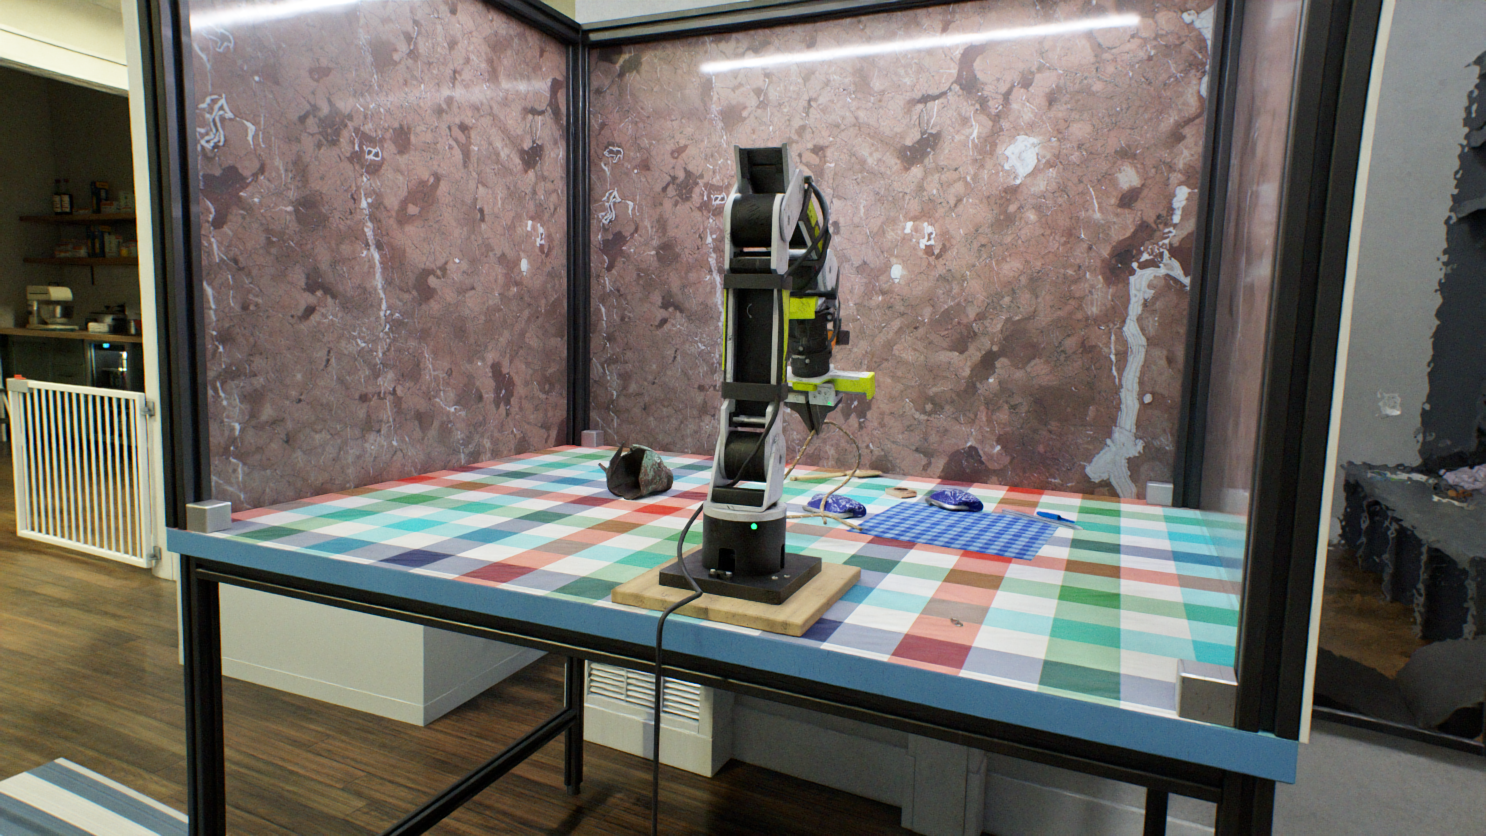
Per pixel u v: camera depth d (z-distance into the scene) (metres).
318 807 2.014
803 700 0.818
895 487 1.527
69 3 5.192
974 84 1.599
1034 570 1.073
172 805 2.015
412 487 1.481
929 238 1.656
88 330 7.287
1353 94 0.596
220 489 1.247
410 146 1.525
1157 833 1.541
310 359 1.367
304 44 1.323
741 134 1.799
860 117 1.692
